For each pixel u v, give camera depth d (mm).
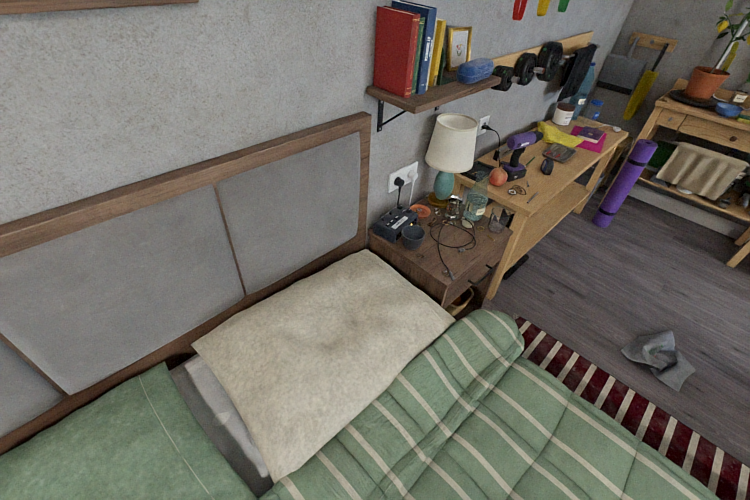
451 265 1319
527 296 2012
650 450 866
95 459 702
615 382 1646
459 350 999
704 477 1371
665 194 2727
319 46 919
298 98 953
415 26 927
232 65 792
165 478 698
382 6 993
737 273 2266
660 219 2662
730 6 1903
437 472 818
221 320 1111
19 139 609
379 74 1072
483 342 1015
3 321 672
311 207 1090
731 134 2042
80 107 645
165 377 891
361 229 1401
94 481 685
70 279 708
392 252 1389
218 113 824
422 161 1545
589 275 2170
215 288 985
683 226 2613
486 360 994
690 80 2153
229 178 877
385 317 996
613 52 2570
